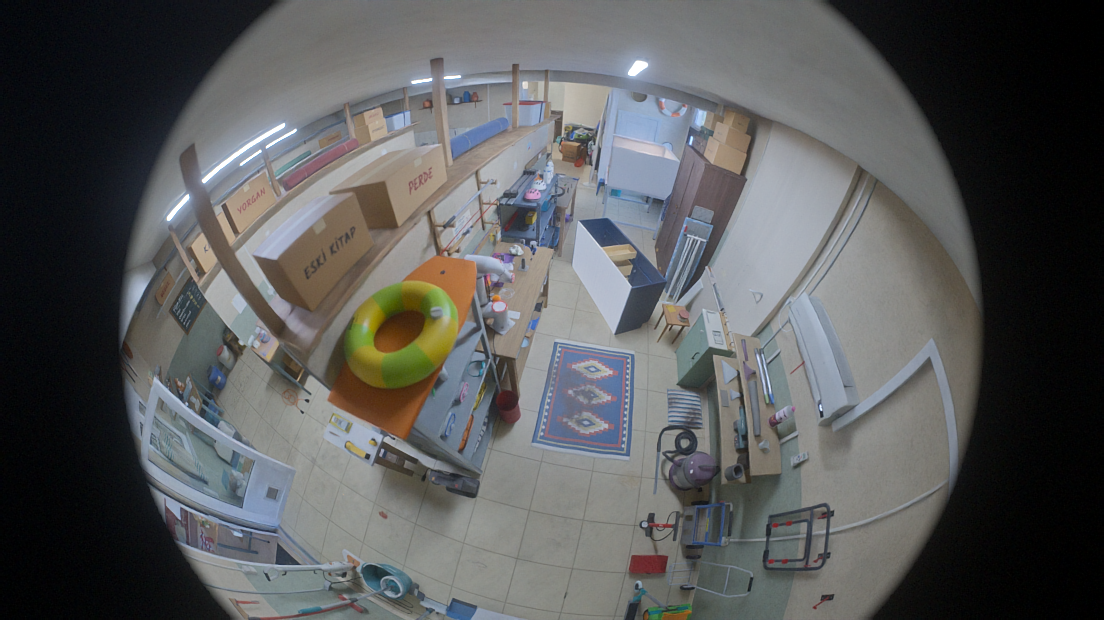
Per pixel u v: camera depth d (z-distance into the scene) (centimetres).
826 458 84.8
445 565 159.9
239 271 41.5
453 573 156.1
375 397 90.2
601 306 337.7
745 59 31.9
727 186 230.6
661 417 259.3
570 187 382.2
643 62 86.0
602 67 175.3
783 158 138.4
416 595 127.5
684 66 77.2
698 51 43.8
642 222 502.5
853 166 63.1
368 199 89.5
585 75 280.5
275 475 148.4
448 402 131.9
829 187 92.2
